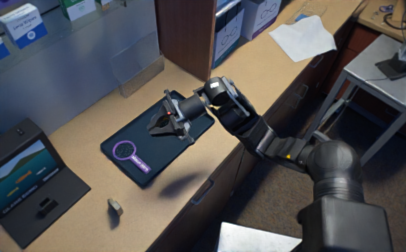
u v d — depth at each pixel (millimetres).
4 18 612
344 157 608
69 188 856
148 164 922
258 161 1865
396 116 1889
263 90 1143
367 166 2033
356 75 1489
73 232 795
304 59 1262
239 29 1232
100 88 1048
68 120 1007
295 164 706
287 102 1530
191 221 1175
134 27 1023
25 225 788
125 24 983
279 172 1971
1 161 694
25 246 759
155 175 888
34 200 830
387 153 2105
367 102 2101
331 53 1885
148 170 900
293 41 1320
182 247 1312
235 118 737
